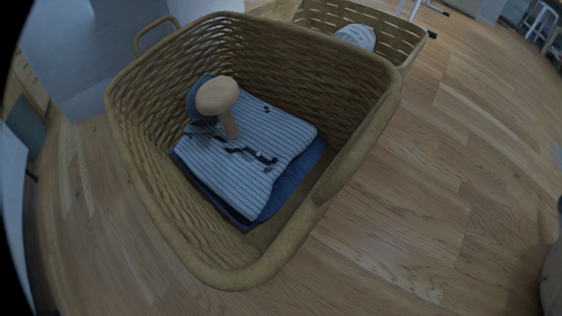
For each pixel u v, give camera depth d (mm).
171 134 329
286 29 246
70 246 153
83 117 328
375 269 282
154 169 174
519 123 536
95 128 328
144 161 159
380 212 331
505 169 415
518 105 601
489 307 245
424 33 368
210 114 212
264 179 271
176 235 99
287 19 454
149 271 214
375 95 245
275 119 320
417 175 376
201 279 89
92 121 338
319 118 345
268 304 236
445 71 600
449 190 366
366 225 317
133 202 266
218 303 221
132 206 262
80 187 234
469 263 292
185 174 313
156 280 210
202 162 273
